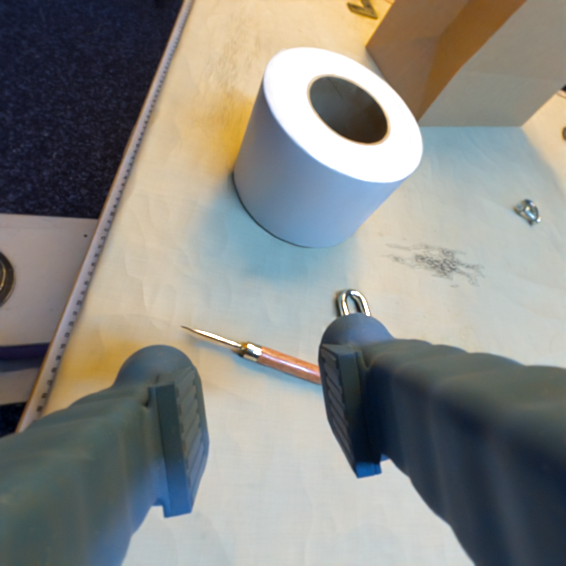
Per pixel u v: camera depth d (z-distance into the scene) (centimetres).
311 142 25.4
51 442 6.6
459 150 54.2
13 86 123.1
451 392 6.1
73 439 6.7
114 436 7.6
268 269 32.2
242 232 32.9
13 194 107.7
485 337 39.0
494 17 40.8
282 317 30.7
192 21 43.2
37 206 108.8
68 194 114.1
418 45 51.0
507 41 42.7
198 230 31.2
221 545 22.3
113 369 24.1
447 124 55.2
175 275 28.6
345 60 32.0
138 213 29.8
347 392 10.3
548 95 60.1
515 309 43.0
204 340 27.3
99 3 156.1
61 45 138.5
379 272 37.2
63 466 5.8
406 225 42.1
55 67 133.1
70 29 143.6
